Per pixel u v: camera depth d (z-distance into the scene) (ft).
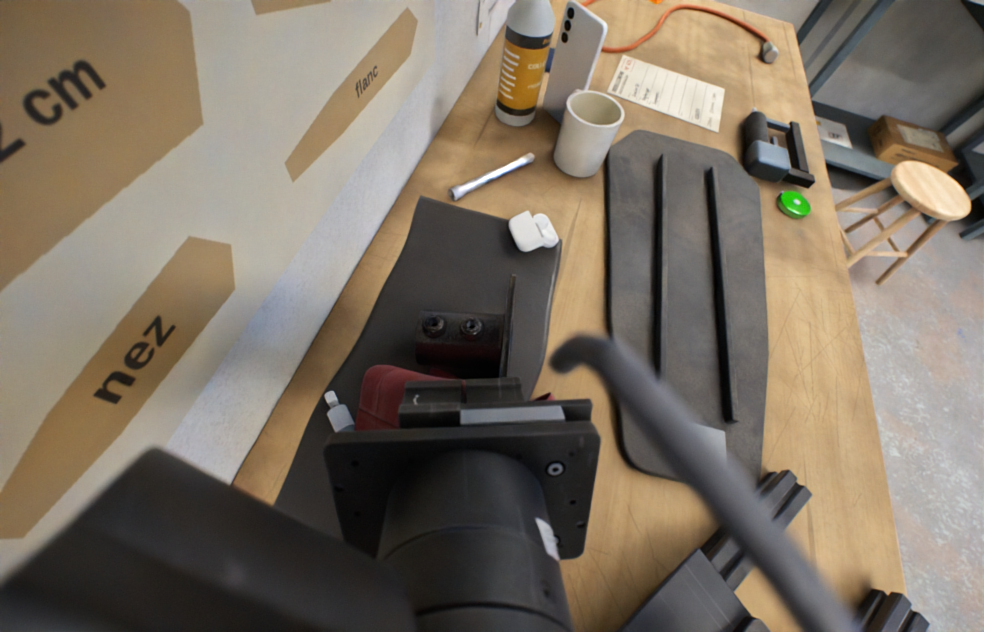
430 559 0.349
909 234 6.433
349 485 0.481
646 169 1.961
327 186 1.148
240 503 0.224
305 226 1.103
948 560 3.984
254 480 1.162
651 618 0.993
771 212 1.967
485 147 1.972
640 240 1.727
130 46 0.532
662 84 2.421
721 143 2.201
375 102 1.261
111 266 0.605
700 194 1.915
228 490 0.230
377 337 1.421
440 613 0.305
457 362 1.259
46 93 0.460
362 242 1.567
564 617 0.341
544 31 1.670
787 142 2.218
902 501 4.244
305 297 1.269
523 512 0.412
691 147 2.089
